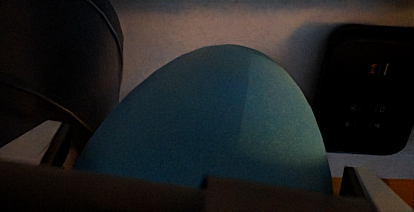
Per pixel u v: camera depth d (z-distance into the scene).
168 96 0.215
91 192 0.085
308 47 0.589
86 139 0.448
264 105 0.214
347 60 0.578
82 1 0.487
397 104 0.605
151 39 0.585
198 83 0.216
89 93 0.463
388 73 0.586
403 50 0.572
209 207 0.082
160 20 0.574
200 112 0.210
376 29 0.571
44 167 0.089
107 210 0.083
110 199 0.084
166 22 0.575
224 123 0.209
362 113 0.611
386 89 0.596
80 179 0.087
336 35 0.572
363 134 0.626
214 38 0.584
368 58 0.577
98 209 0.082
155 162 0.206
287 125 0.215
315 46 0.588
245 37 0.583
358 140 0.630
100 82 0.477
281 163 0.209
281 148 0.211
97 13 0.494
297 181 0.211
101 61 0.484
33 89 0.434
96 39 0.485
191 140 0.207
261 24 0.576
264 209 0.083
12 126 0.423
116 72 0.504
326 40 0.584
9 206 0.081
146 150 0.208
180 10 0.568
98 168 0.212
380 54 0.574
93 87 0.468
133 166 0.207
